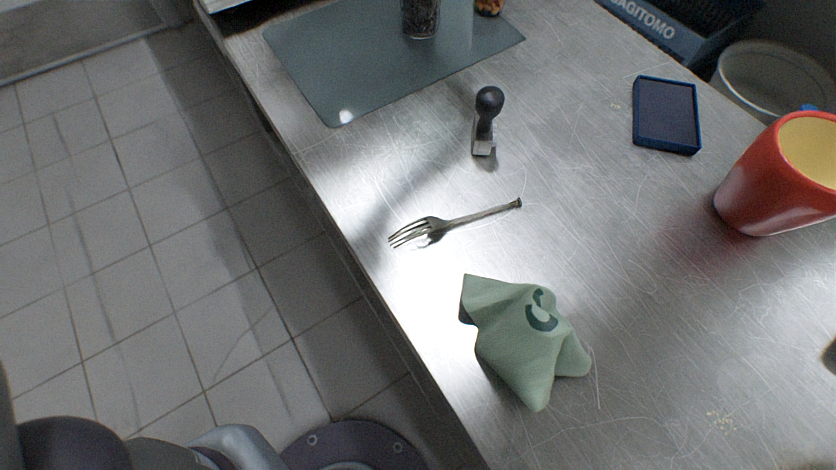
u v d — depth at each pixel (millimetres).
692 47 1382
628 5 1492
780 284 429
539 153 511
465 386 380
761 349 397
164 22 1976
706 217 467
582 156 509
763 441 359
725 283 429
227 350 1268
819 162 423
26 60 1787
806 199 369
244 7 650
